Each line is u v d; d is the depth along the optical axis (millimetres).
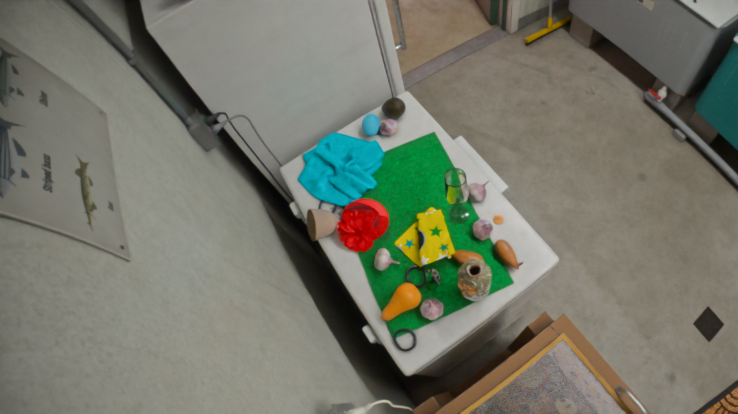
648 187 2102
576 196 2088
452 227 1105
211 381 391
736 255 1892
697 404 1553
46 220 281
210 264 610
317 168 1197
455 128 2311
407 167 1198
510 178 2148
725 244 1925
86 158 383
